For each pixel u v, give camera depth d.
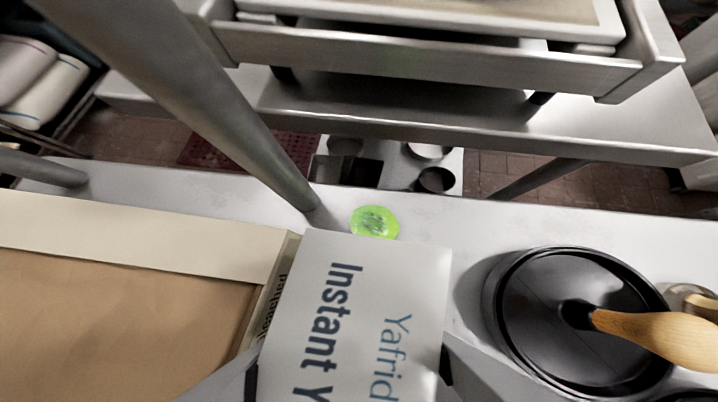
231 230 0.144
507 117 0.254
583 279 0.172
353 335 0.064
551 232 0.206
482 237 0.203
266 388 0.059
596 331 0.144
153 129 1.288
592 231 0.208
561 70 0.167
